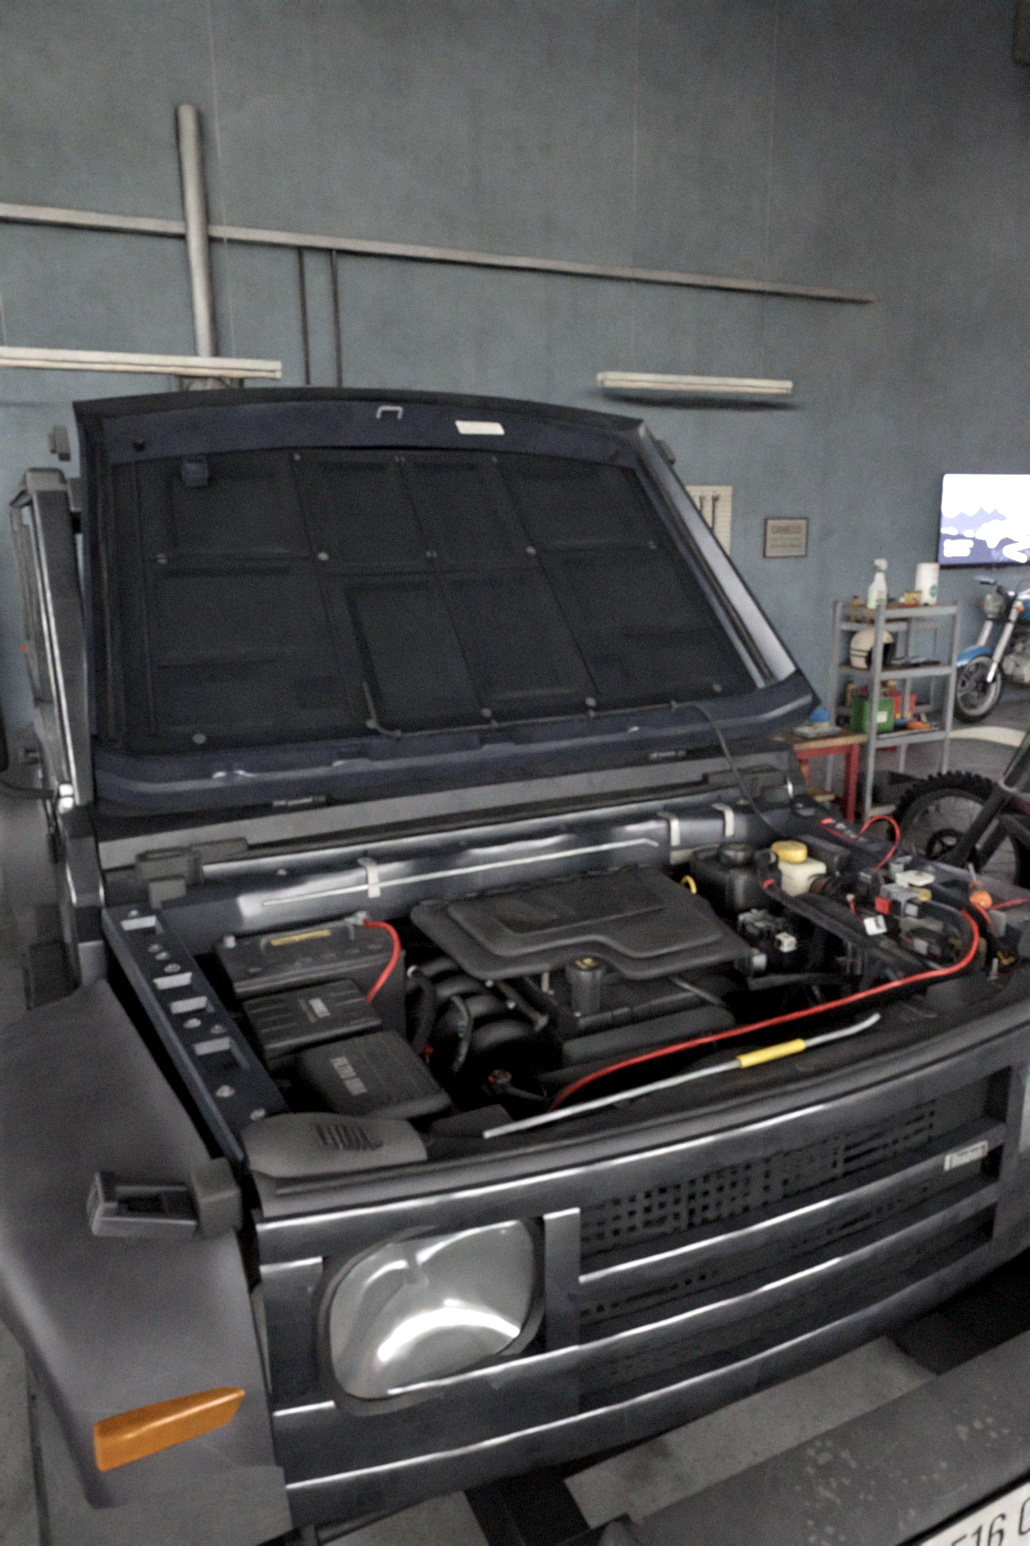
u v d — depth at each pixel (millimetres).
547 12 6512
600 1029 1635
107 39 5545
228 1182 1103
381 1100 1286
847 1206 1320
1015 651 8773
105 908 1757
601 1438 1243
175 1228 1066
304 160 6089
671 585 2436
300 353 6310
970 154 8156
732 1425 2038
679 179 7138
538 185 6722
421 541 2251
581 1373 1254
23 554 2939
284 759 1875
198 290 5845
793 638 8426
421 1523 1848
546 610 2266
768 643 2364
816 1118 1259
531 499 2440
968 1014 1443
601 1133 1166
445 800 2039
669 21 6867
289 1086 1390
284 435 2254
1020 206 8485
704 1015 1675
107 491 2038
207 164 5876
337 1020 1504
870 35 7543
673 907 1832
